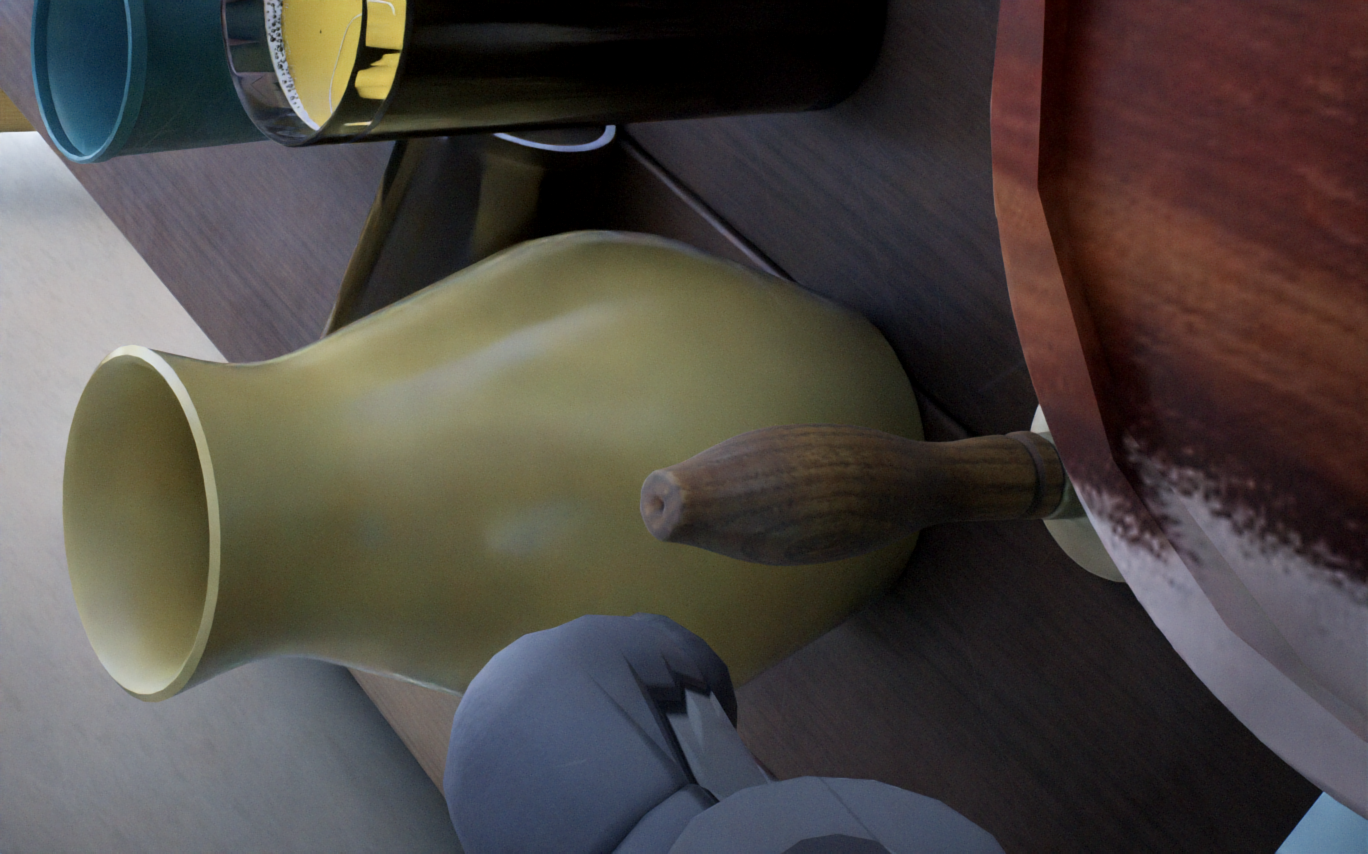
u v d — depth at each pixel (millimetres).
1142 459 272
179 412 643
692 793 150
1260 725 256
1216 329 264
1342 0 252
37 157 2077
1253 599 261
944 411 686
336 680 1569
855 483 517
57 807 1420
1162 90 270
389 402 618
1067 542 571
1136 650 633
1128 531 269
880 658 704
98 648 630
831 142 718
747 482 509
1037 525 658
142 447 646
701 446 627
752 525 508
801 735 730
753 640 644
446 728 1451
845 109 713
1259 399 260
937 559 686
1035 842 660
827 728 722
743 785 155
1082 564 570
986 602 672
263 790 1468
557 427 621
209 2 856
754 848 144
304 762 1497
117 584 641
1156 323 271
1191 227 267
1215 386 265
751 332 649
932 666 688
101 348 1843
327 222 934
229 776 1472
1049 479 547
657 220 780
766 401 639
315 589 605
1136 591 269
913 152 692
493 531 614
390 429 615
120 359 620
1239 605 261
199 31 851
